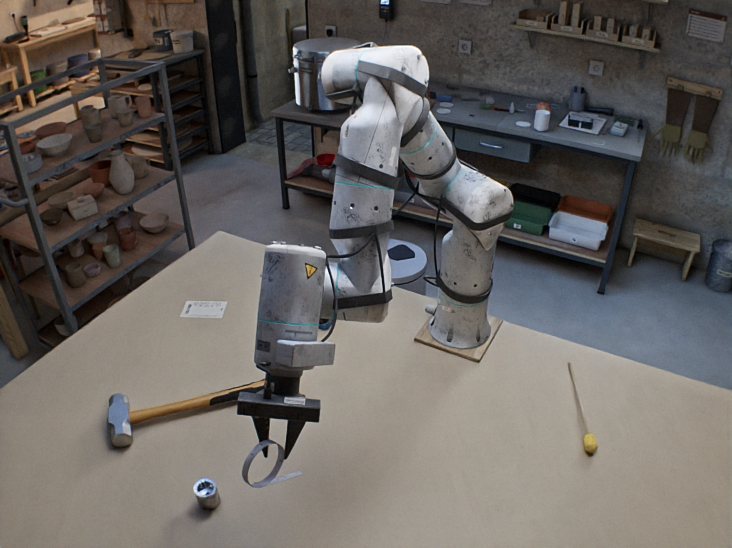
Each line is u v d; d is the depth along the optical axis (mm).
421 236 3646
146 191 2509
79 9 6866
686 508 1005
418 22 3434
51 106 1915
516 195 3641
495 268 3348
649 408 1239
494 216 1220
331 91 1022
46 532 957
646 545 947
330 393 1302
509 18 3162
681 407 1235
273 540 986
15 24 6058
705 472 1074
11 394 1259
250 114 5188
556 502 1046
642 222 3328
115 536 969
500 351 1417
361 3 3541
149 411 1203
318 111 3544
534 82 3291
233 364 1378
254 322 1512
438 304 1418
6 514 978
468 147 3101
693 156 3036
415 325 1503
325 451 1164
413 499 1065
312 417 848
